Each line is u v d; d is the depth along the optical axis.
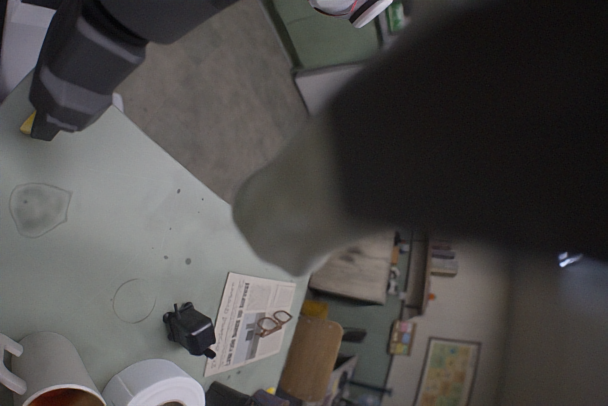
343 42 1.455
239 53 1.268
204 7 0.088
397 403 1.748
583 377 0.514
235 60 1.248
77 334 0.151
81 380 0.099
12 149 0.099
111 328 0.190
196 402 0.239
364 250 2.408
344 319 2.458
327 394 1.112
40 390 0.063
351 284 2.272
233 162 1.357
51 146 0.134
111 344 0.187
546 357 0.942
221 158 1.263
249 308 0.435
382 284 2.151
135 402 0.159
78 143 0.159
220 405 0.288
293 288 0.611
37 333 0.110
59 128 0.088
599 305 0.599
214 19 1.030
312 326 0.908
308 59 1.674
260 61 1.467
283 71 1.751
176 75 0.910
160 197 0.259
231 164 1.343
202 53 1.018
